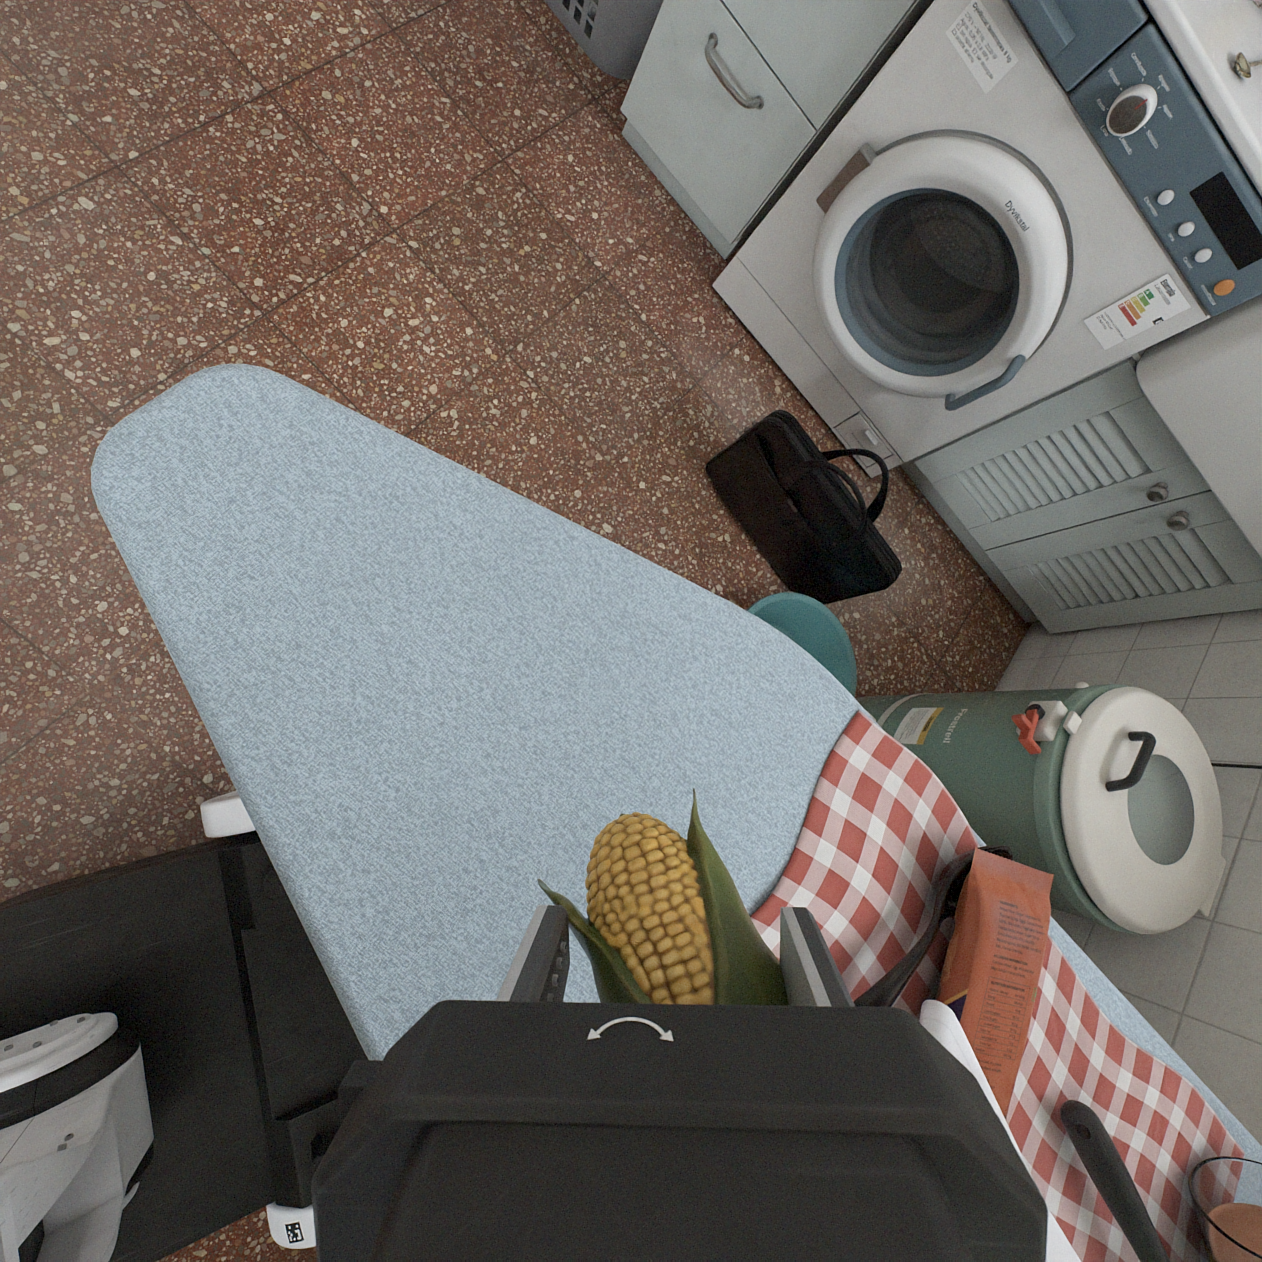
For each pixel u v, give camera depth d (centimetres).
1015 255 101.6
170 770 99.5
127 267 106.4
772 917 39.9
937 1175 9.7
